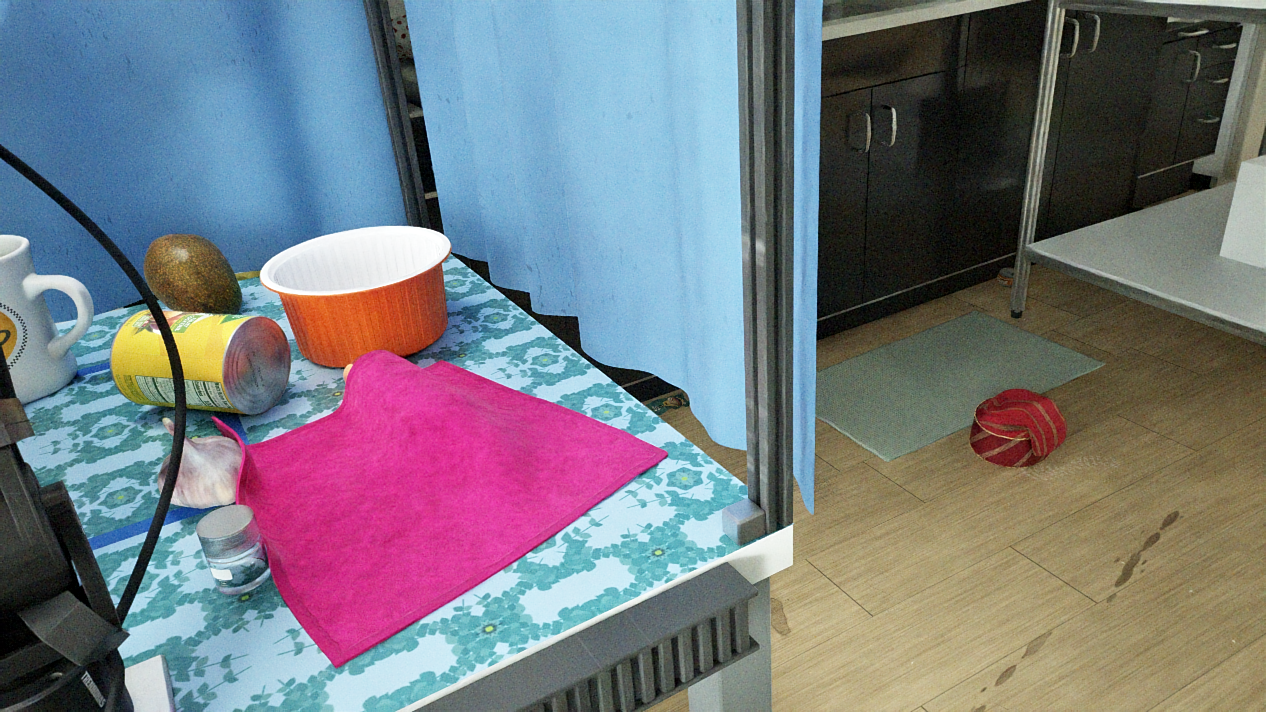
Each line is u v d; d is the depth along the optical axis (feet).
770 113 1.430
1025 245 8.456
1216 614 5.331
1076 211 9.569
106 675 1.364
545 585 1.713
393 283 2.436
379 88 3.274
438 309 2.650
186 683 1.568
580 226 2.339
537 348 2.595
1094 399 7.437
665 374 2.361
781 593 5.716
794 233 1.710
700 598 1.666
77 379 2.635
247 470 1.988
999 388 7.668
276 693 1.532
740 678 1.964
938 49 7.835
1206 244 8.149
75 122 2.875
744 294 1.612
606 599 1.668
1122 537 5.958
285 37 3.111
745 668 1.960
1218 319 7.030
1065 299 9.092
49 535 1.277
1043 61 7.776
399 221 3.474
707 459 2.040
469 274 3.136
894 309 9.073
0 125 2.754
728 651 1.698
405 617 1.657
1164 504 6.221
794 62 1.419
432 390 2.172
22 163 1.546
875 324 8.916
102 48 2.888
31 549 1.267
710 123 1.757
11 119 2.760
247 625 1.681
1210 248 8.065
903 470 6.766
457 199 3.187
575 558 1.775
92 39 2.863
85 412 2.456
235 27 2.983
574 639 1.600
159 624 1.703
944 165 8.379
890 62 7.629
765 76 1.400
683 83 1.831
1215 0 6.415
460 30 2.664
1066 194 9.387
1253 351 7.932
